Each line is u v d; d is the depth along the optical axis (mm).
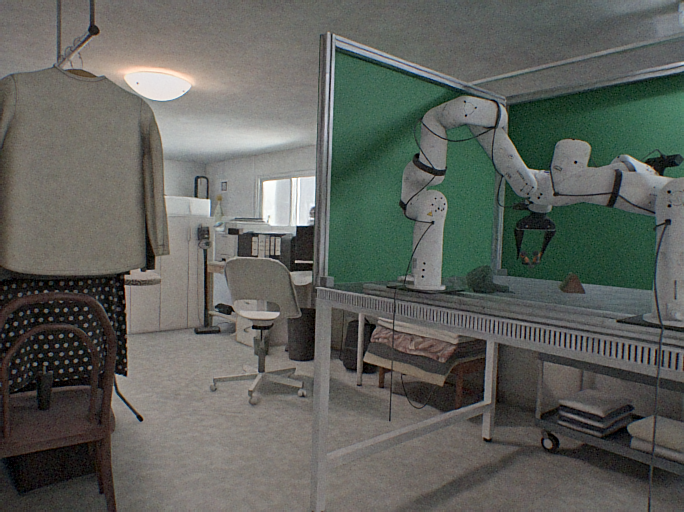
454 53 2606
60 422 1618
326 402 1957
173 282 5348
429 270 1586
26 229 1539
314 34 2416
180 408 3090
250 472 2313
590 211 2370
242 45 2595
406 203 1649
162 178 1775
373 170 2118
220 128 4814
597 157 2344
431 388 3660
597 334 1145
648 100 2181
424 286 1587
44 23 2394
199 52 2722
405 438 2278
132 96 1745
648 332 1084
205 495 2102
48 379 1687
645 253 2196
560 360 2552
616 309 1545
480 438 2789
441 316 1443
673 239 1067
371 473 2343
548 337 1205
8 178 1508
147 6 2168
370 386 3658
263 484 2209
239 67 2954
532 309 1279
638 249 2216
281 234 5228
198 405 3152
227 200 7125
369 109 2081
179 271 5382
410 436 2300
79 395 1839
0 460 2076
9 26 2446
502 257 2721
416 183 1650
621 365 1119
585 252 2389
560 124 2474
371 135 2098
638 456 2281
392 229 2216
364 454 2112
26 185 1533
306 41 2509
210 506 2021
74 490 2106
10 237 1505
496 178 2699
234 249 5255
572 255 2436
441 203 1575
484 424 2753
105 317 1612
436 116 1623
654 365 1038
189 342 4838
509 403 3369
